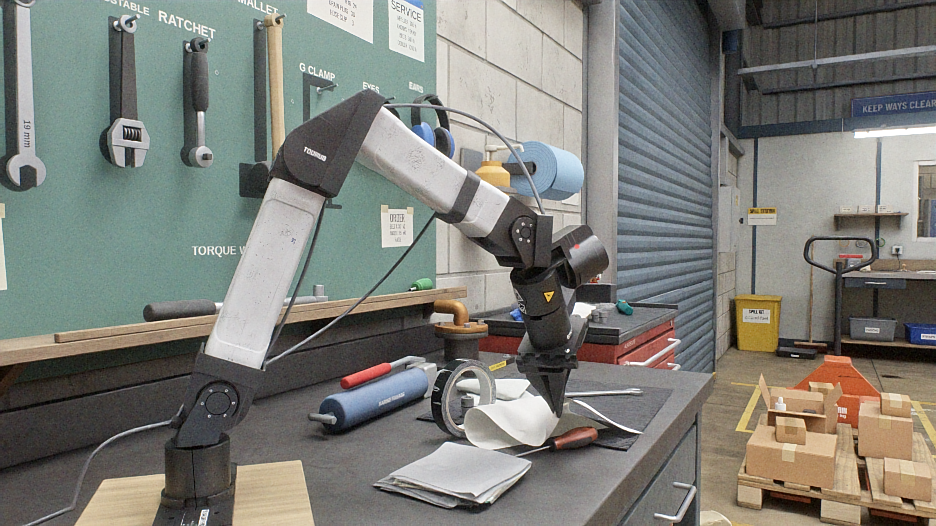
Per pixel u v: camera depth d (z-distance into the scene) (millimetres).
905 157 6662
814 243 7099
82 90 888
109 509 645
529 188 2016
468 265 1902
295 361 1229
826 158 7017
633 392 1163
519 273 764
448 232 1803
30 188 833
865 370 5939
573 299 866
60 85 863
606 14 2758
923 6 9119
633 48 3312
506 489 722
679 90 4333
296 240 658
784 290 7261
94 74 902
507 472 729
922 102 9021
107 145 901
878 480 2793
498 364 1434
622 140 3075
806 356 6502
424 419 1012
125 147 919
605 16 2761
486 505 687
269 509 645
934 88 9106
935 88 9095
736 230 6163
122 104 912
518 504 690
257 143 1163
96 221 909
